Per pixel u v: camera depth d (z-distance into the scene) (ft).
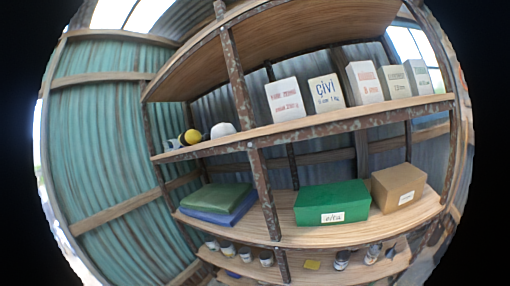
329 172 2.734
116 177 1.950
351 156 2.307
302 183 3.089
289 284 1.541
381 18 0.775
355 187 1.474
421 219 0.505
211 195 2.699
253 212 2.281
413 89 0.751
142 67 2.715
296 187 2.662
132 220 1.990
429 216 0.414
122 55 2.032
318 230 1.407
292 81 1.353
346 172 2.585
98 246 0.856
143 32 2.280
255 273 1.997
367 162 2.081
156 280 1.682
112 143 1.996
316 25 1.375
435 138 1.160
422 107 0.507
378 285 0.869
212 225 2.065
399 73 0.780
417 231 1.359
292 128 1.111
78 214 0.730
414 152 1.639
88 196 1.166
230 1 2.548
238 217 2.114
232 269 2.179
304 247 1.262
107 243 1.124
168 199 2.630
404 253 0.745
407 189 0.885
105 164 1.765
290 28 1.466
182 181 3.436
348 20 1.122
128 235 1.751
